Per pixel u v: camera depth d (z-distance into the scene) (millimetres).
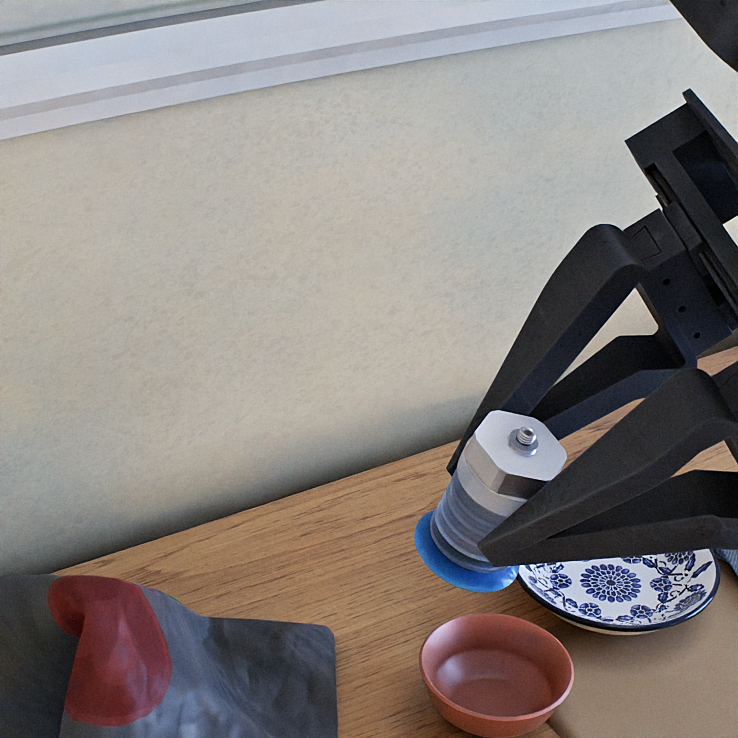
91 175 820
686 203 443
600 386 455
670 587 920
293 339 956
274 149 878
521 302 1052
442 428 1070
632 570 933
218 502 988
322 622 892
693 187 445
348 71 869
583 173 1025
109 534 951
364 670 863
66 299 850
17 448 880
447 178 961
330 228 929
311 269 936
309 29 825
